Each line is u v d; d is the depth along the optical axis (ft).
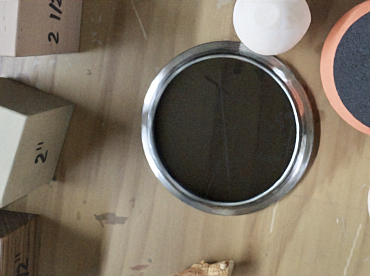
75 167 0.973
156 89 0.927
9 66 0.989
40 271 0.989
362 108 0.794
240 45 0.906
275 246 0.919
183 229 0.944
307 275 0.911
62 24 0.890
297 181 0.899
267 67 0.889
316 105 0.902
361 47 0.791
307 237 0.910
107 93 0.960
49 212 0.983
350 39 0.794
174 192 0.930
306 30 0.811
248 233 0.926
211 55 0.898
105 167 0.964
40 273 0.989
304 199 0.909
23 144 0.818
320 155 0.903
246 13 0.768
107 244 0.967
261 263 0.923
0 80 0.952
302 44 0.903
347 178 0.897
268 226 0.920
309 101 0.904
